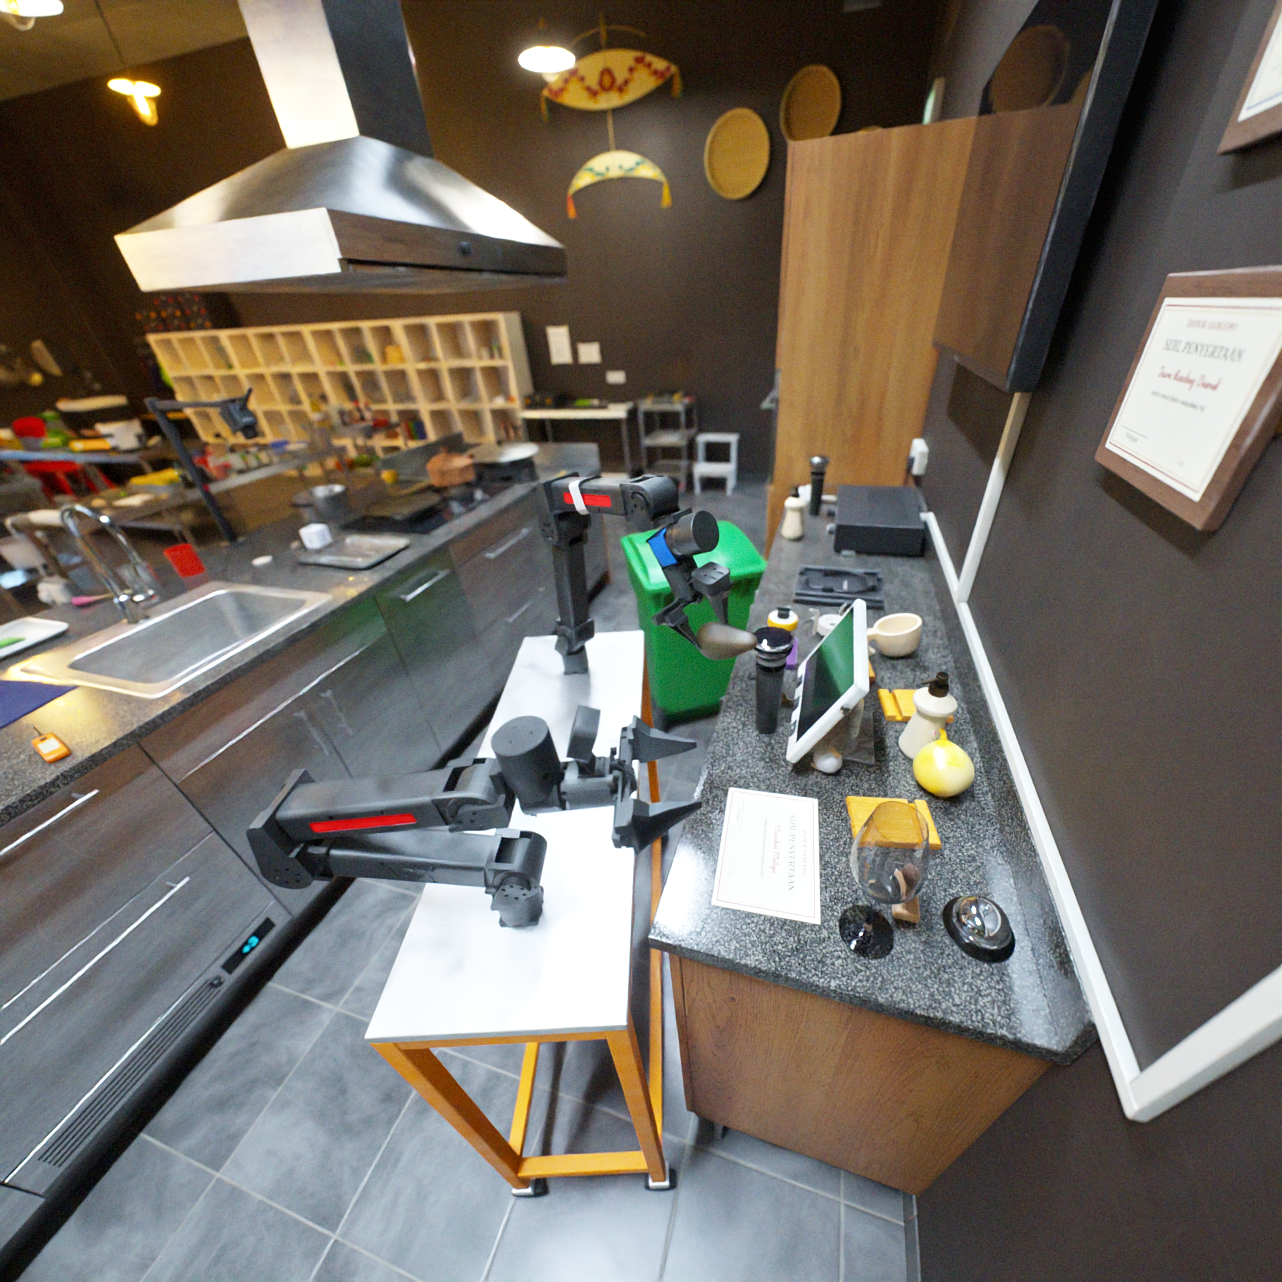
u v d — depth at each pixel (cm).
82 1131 110.1
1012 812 74.7
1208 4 54.9
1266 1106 34.3
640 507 76.9
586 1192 111.1
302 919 163.0
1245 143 44.9
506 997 63.3
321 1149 119.0
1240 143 45.4
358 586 162.6
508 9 393.7
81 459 433.3
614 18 380.4
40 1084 102.7
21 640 143.6
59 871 101.7
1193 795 43.8
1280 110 41.4
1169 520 51.1
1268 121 42.5
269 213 144.4
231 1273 104.0
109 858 109.1
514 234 218.3
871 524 157.7
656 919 69.5
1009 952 63.2
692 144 407.1
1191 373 48.1
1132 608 55.3
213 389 650.5
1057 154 69.8
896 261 176.5
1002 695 88.5
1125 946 50.0
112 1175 117.1
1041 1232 58.0
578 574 103.1
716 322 470.2
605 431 555.9
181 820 121.2
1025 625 82.5
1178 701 46.9
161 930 119.9
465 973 65.9
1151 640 51.6
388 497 222.3
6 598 356.1
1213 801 41.7
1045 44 80.7
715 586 75.5
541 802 56.0
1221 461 43.1
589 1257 103.4
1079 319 76.5
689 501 498.6
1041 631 76.5
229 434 673.5
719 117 394.1
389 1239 106.8
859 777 88.2
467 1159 116.4
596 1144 117.4
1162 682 49.3
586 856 79.2
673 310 474.5
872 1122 85.4
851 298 185.6
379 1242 106.5
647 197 433.6
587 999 62.7
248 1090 128.9
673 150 412.3
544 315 508.1
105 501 301.3
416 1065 66.2
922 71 353.1
